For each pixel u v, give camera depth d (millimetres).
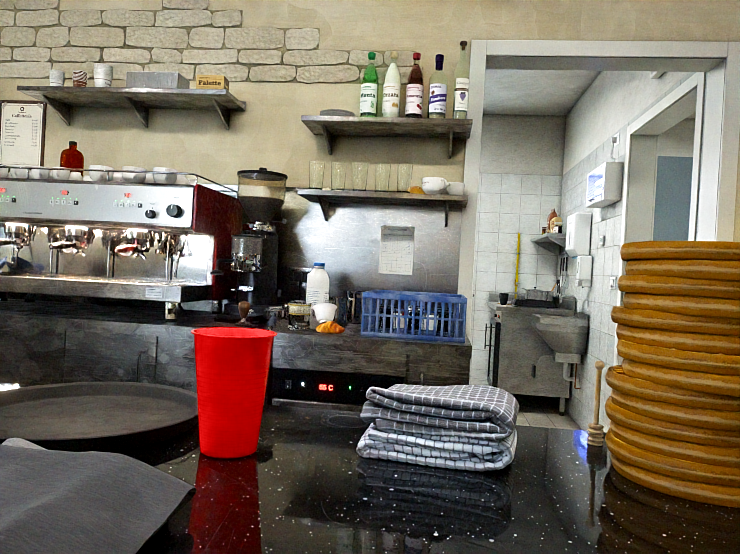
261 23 2632
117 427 710
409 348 1882
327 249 2591
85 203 2142
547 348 4936
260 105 2635
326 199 2486
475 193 2512
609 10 2456
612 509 546
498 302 5767
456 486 584
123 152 2712
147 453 633
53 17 2742
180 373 1994
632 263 650
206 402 625
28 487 448
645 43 2428
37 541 369
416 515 509
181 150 2679
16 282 2107
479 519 508
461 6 2528
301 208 2604
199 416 637
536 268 5854
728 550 473
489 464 625
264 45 2624
